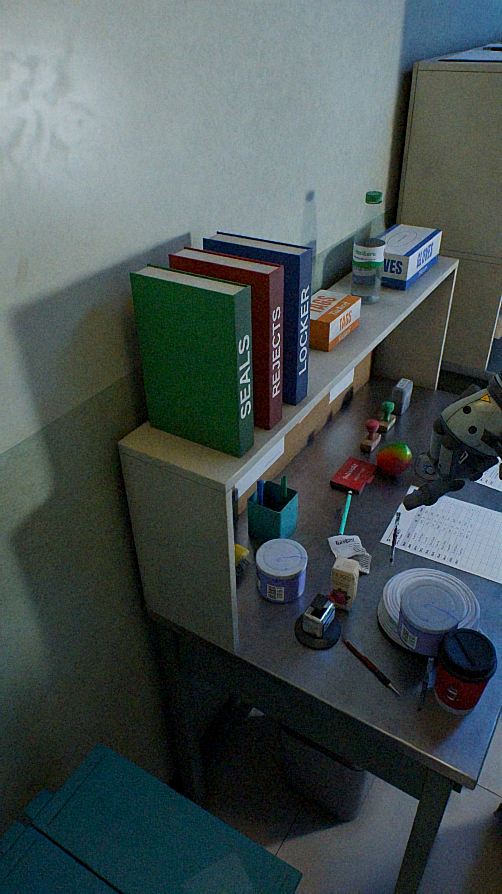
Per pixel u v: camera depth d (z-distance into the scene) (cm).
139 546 108.6
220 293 78.9
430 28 156.3
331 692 103.4
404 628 102.2
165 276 84.7
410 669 106.6
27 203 72.8
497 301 166.2
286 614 116.6
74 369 87.1
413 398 177.9
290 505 127.8
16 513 85.9
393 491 144.8
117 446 100.2
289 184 121.2
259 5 97.6
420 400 177.0
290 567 115.7
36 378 81.8
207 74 92.2
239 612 117.2
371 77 137.0
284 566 115.9
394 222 175.1
